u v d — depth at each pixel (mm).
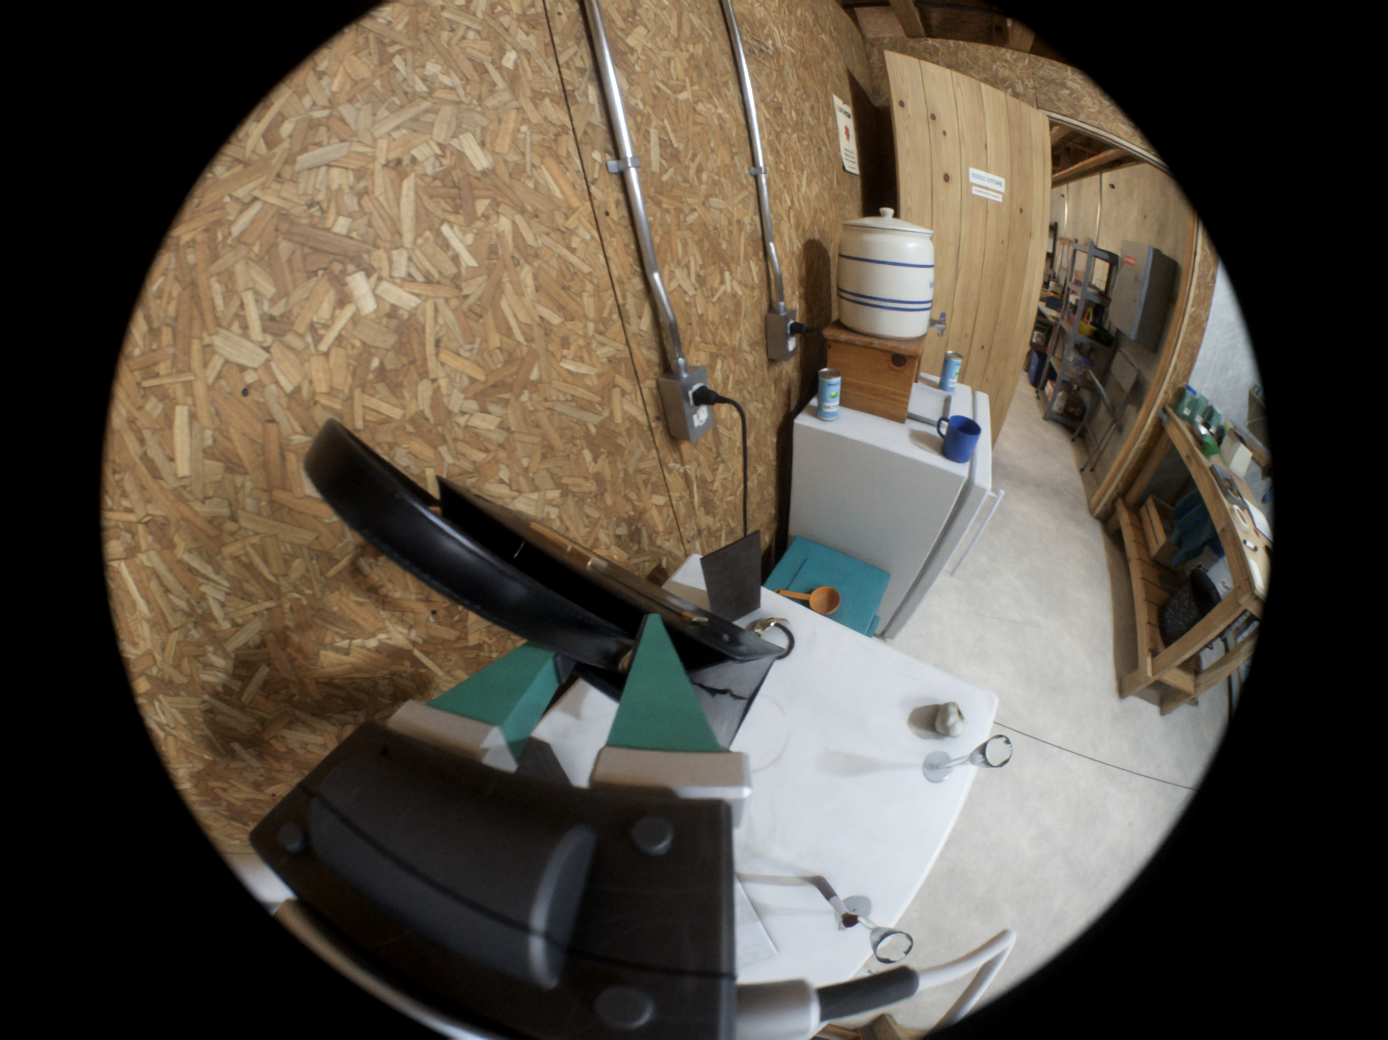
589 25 137
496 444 336
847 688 382
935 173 667
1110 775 398
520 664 92
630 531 567
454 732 58
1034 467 1592
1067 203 1401
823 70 450
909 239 498
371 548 252
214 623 108
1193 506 407
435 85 105
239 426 120
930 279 555
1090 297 1091
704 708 155
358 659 252
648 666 95
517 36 111
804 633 450
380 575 264
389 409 233
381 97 80
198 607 94
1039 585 1102
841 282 666
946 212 763
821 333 633
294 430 165
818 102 501
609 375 423
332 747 219
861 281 609
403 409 244
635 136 283
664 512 625
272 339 125
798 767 326
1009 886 342
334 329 167
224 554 121
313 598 205
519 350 317
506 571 80
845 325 733
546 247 287
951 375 784
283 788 143
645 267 385
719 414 656
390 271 185
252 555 147
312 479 56
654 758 59
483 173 198
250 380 119
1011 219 704
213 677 98
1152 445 742
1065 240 1694
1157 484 777
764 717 379
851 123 666
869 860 222
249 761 111
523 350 320
